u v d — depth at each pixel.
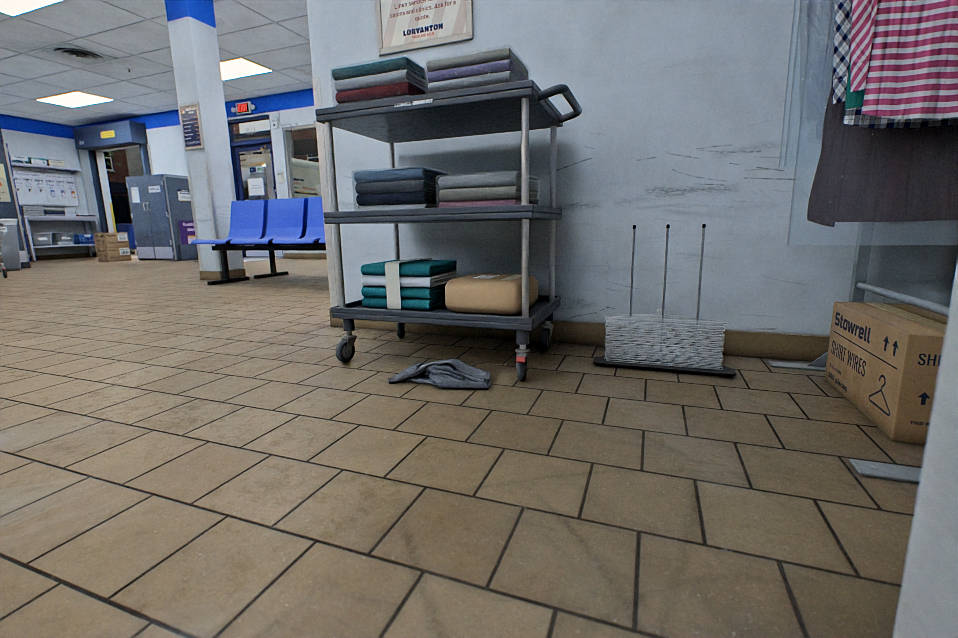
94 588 0.665
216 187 4.720
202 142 4.562
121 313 2.951
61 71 6.541
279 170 8.094
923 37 0.992
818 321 1.639
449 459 1.014
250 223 4.640
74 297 3.746
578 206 1.869
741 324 1.730
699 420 1.187
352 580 0.670
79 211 10.031
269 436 1.145
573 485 0.903
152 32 5.328
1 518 0.834
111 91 7.506
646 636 0.570
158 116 8.912
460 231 2.076
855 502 0.831
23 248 7.146
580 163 1.836
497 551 0.724
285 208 4.480
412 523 0.797
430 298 1.707
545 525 0.784
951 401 0.360
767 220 1.640
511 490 0.890
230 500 0.876
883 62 1.017
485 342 2.029
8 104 8.118
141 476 0.969
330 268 2.373
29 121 9.161
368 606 0.624
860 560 0.690
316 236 4.311
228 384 1.540
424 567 0.693
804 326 1.658
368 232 2.253
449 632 0.581
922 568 0.386
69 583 0.676
